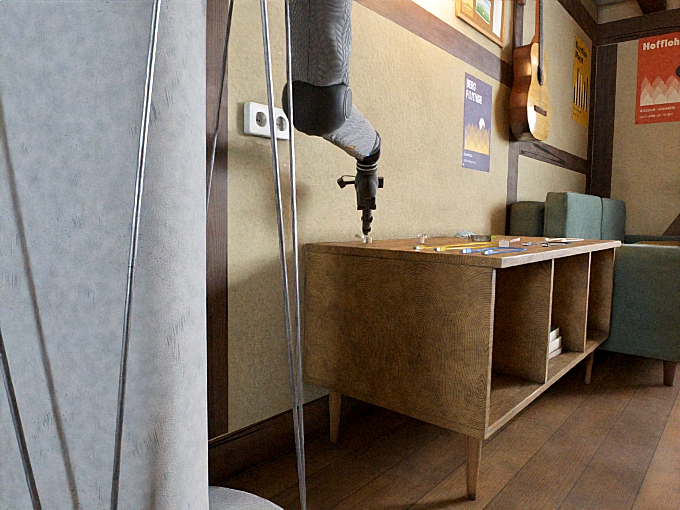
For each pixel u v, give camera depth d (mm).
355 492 1221
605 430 1596
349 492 1221
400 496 1206
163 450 459
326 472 1316
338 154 1518
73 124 427
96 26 418
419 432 1572
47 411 456
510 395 1310
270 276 1335
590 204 2676
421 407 1192
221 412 1235
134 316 440
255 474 1297
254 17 1234
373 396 1291
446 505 1170
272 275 1341
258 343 1318
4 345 462
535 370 1423
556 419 1684
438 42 1934
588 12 3576
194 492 497
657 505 1168
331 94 775
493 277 1063
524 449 1461
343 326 1346
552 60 3009
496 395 1309
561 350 1767
